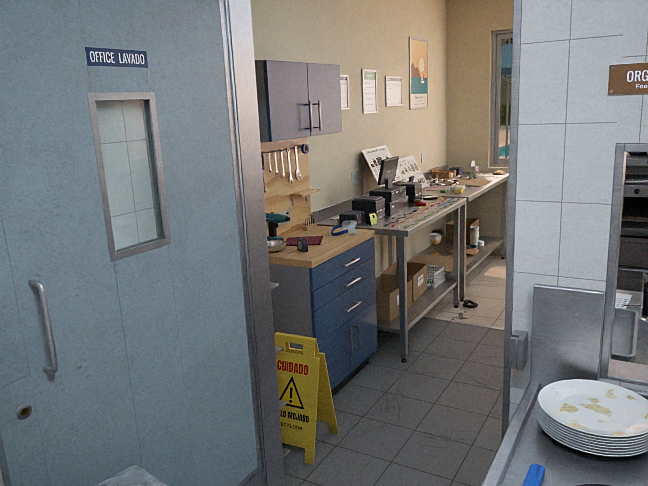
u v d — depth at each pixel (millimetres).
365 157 4289
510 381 1650
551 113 1436
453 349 3885
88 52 1425
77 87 1406
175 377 1779
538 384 1552
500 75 5763
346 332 3303
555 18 1384
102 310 1522
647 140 1343
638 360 1648
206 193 1837
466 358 3743
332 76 3330
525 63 1441
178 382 1792
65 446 1455
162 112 1650
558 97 1420
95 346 1511
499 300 4770
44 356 1385
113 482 1116
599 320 1452
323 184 3925
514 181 1513
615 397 1404
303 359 2732
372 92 4455
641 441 1236
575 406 1378
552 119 1438
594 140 1400
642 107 1334
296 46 3514
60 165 1383
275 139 2889
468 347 3905
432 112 5650
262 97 2829
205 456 1933
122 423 1610
